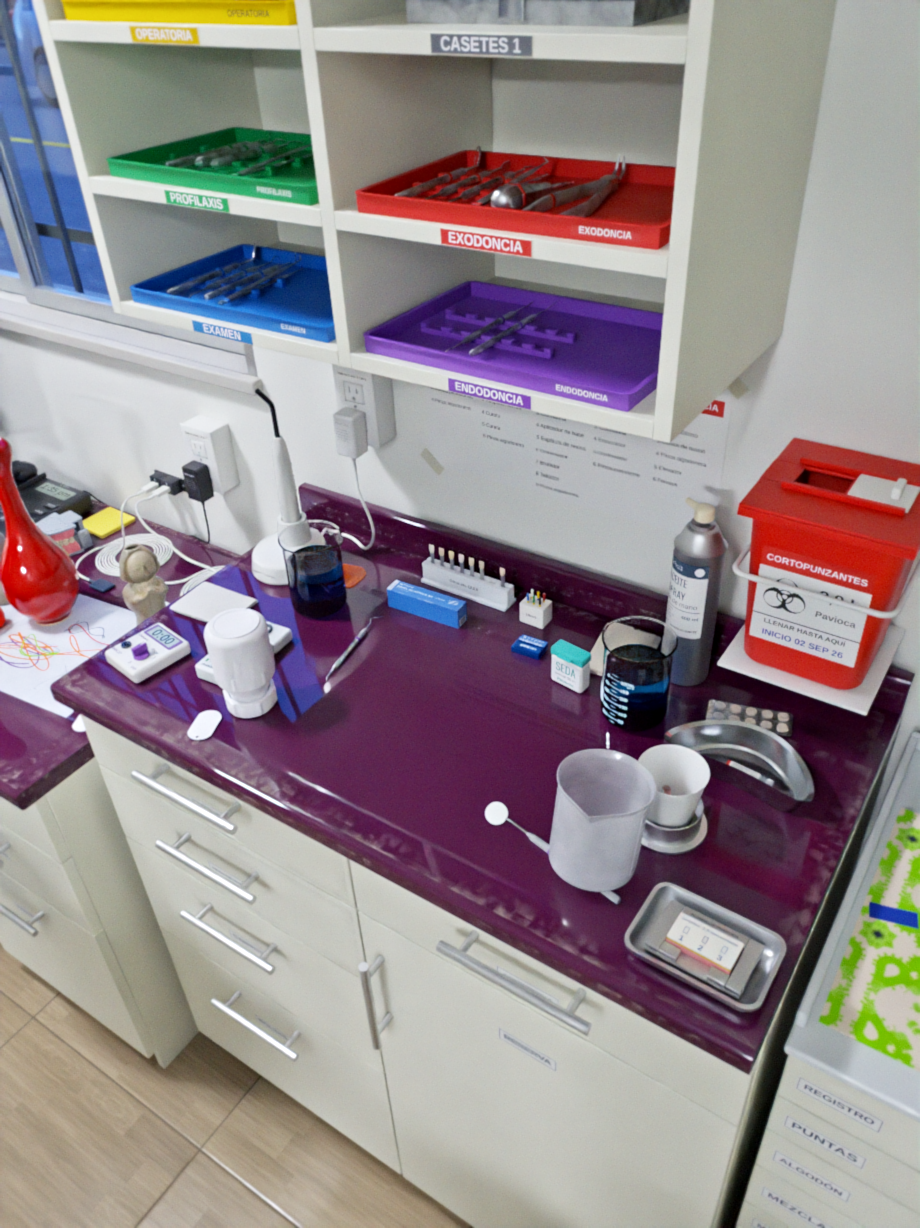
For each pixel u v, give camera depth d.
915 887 0.968
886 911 0.946
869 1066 0.826
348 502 1.451
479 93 0.997
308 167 1.013
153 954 1.604
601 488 1.213
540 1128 1.137
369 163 0.890
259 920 1.290
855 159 0.866
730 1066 0.850
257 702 1.129
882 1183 0.876
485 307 1.036
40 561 1.488
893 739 1.112
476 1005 1.064
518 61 0.982
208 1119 1.658
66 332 1.659
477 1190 1.360
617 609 1.258
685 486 1.142
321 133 0.833
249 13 0.822
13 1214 1.549
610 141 0.972
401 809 1.017
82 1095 1.701
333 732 1.117
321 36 0.784
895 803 1.061
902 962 0.901
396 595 1.293
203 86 1.115
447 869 0.951
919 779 1.087
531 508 1.296
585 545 1.277
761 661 1.030
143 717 1.152
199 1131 1.642
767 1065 0.971
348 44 0.774
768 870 0.934
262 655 1.096
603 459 1.188
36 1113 1.679
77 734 1.353
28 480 1.872
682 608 1.091
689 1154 0.972
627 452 1.163
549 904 0.913
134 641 1.241
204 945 1.467
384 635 1.262
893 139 0.842
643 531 1.212
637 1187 1.076
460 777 1.051
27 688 1.439
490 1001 1.040
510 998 1.013
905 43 0.801
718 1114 0.902
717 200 0.723
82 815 1.372
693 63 0.640
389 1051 1.274
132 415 1.704
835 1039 0.847
